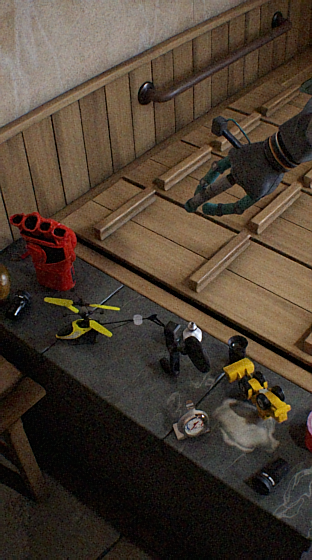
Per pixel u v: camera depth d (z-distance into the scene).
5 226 1.542
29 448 1.455
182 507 1.339
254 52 2.085
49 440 1.729
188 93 1.895
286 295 1.398
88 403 1.343
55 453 1.735
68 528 1.567
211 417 1.194
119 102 1.667
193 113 1.969
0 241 1.551
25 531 1.563
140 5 1.572
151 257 1.509
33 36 1.353
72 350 1.330
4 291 1.404
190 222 1.598
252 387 1.178
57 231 1.348
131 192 1.701
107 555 1.510
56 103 1.468
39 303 1.434
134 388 1.252
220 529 1.270
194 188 1.701
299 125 0.849
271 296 1.398
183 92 1.873
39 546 1.532
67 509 1.607
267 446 1.141
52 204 1.643
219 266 1.450
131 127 1.755
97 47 1.525
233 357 1.252
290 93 2.016
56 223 1.359
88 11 1.444
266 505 1.055
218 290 1.419
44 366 1.362
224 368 1.229
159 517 1.487
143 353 1.316
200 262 1.488
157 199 1.673
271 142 0.899
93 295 1.445
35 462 1.504
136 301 1.426
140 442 1.274
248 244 1.520
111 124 1.683
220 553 1.360
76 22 1.432
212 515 1.252
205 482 1.144
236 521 1.189
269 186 0.934
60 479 1.674
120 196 1.690
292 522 1.028
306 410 1.193
